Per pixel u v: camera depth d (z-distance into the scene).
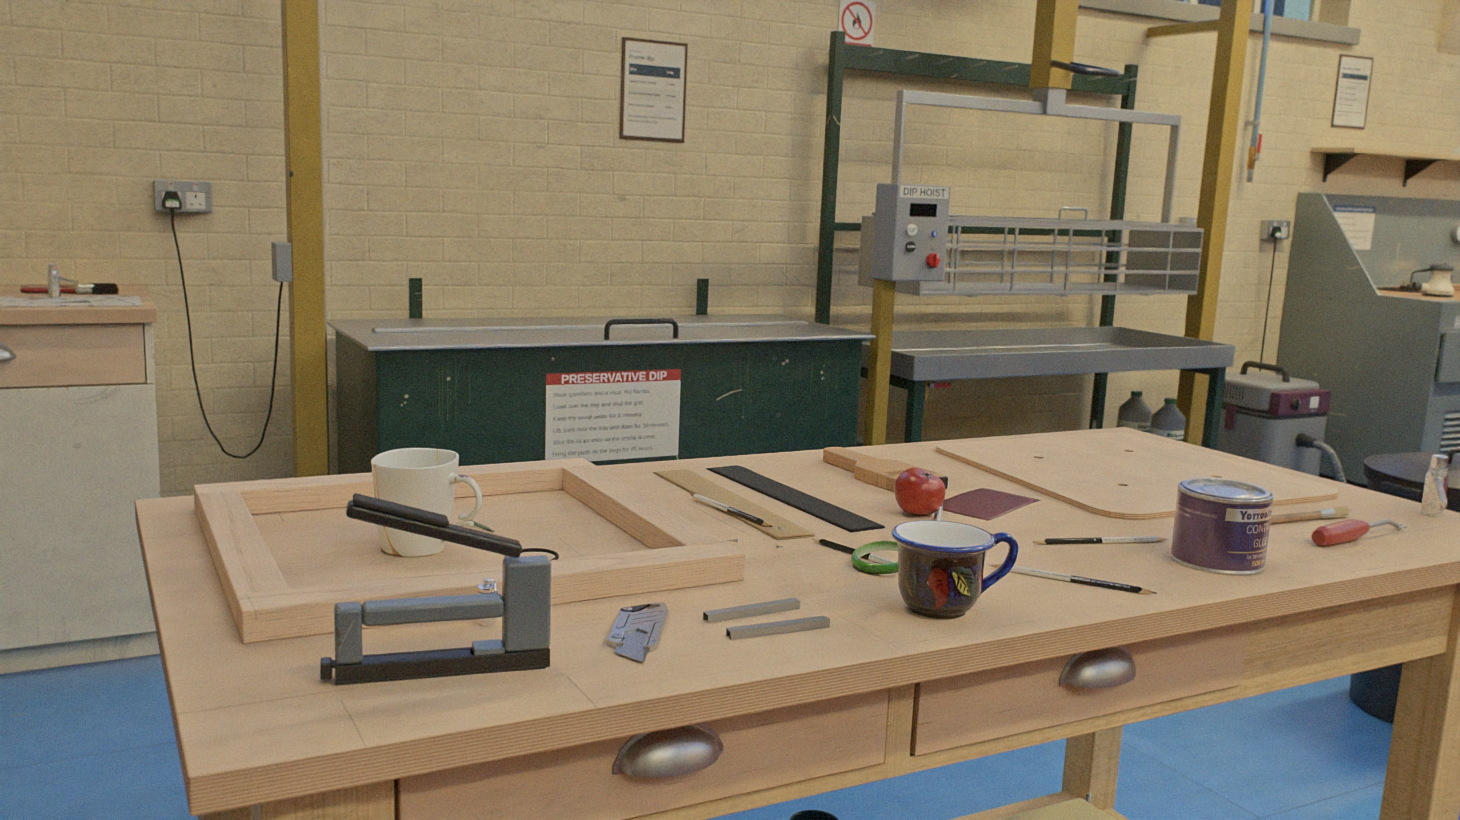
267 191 3.576
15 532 2.918
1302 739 2.962
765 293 4.411
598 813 1.035
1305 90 5.505
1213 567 1.359
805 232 4.441
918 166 4.615
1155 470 1.827
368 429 3.242
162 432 3.565
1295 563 1.411
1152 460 1.897
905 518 1.534
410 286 3.729
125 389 2.971
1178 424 4.641
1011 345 4.843
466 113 3.800
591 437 3.429
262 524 1.391
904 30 4.476
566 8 3.884
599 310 4.126
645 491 1.612
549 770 1.006
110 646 3.120
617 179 4.069
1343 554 1.457
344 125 3.640
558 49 3.896
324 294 3.259
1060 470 1.800
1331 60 5.547
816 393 3.751
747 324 3.880
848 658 1.068
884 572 1.297
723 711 1.005
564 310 4.068
